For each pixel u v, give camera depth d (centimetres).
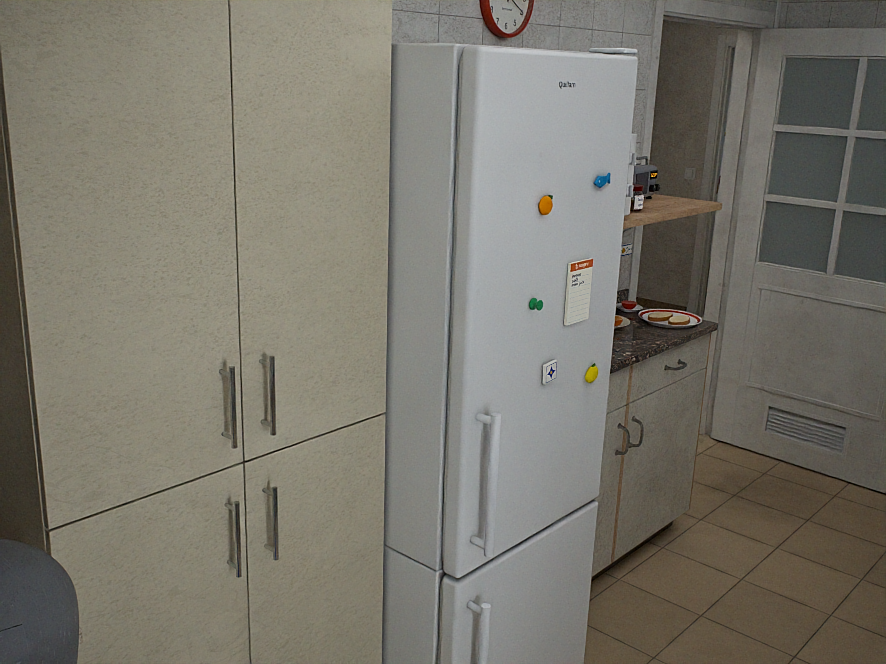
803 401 431.7
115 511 161.2
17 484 157.3
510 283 196.4
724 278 453.1
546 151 195.9
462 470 198.4
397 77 188.6
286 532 194.0
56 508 152.5
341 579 210.6
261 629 194.6
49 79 136.4
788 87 411.2
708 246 695.0
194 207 159.9
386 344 204.9
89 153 143.5
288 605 199.2
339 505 204.6
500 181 186.2
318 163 178.8
